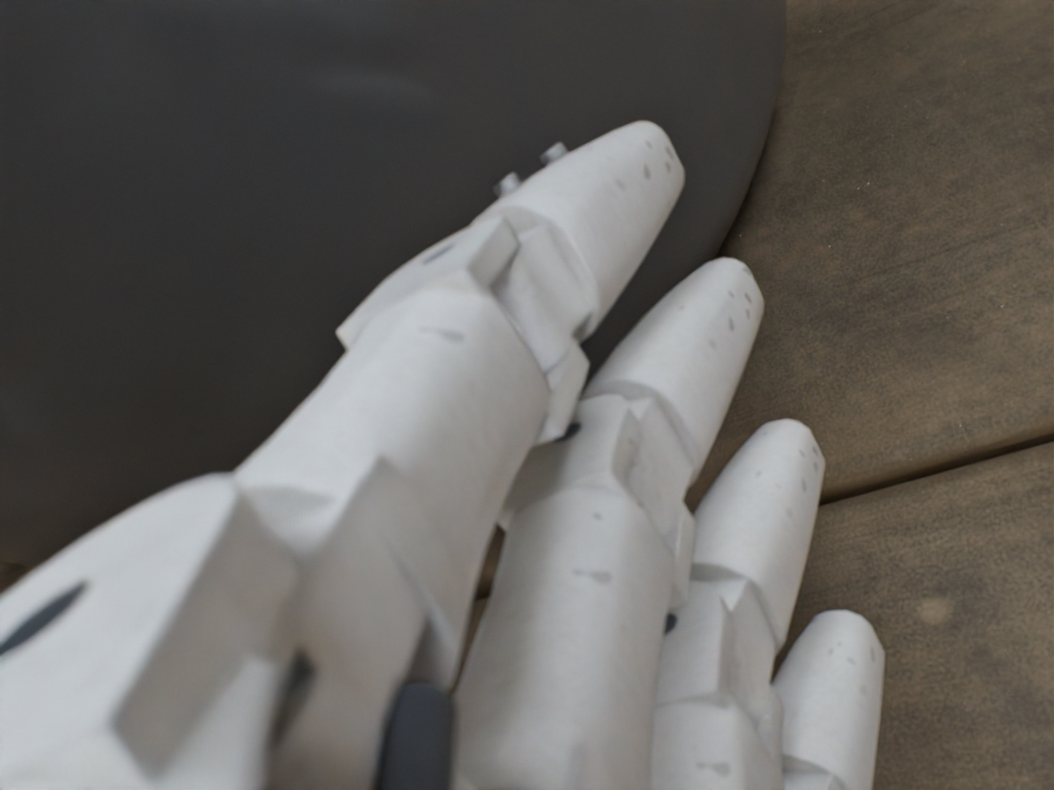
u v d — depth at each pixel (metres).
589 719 0.051
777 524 0.093
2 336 0.100
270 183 0.101
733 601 0.085
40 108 0.083
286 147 0.100
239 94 0.093
